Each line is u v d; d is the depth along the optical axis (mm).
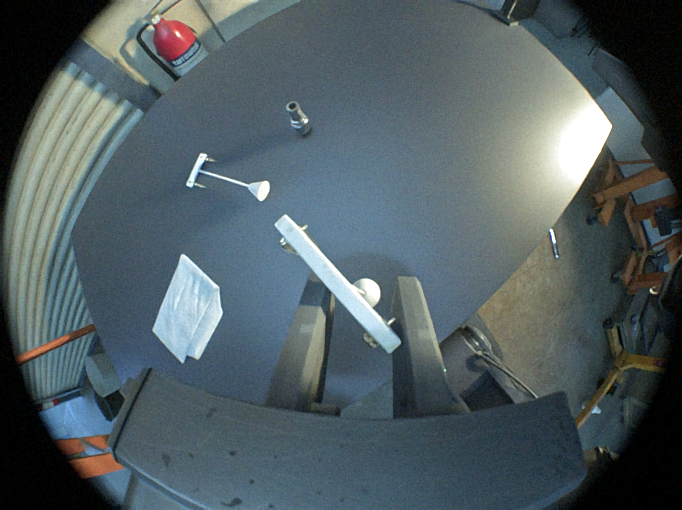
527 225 295
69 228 587
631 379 812
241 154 337
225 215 334
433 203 310
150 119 367
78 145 420
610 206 841
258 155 334
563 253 1032
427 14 327
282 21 353
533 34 1092
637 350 757
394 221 313
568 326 1002
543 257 1046
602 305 970
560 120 293
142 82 501
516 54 306
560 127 293
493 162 304
